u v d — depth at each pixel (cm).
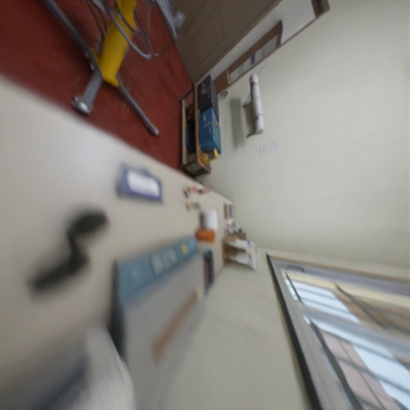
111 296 19.5
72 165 16.7
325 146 99.2
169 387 24.7
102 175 20.0
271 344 32.4
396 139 77.3
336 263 81.1
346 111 93.1
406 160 74.3
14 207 12.2
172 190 37.6
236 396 23.2
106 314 18.7
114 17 49.5
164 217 33.1
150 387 18.5
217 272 69.6
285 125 119.6
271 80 132.6
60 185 15.4
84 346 14.0
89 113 66.5
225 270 77.0
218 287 59.1
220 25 160.2
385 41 83.7
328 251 92.4
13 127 12.5
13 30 48.9
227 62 215.8
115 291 18.7
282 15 164.6
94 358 12.8
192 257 37.1
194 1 142.8
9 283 11.6
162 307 22.4
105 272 19.1
